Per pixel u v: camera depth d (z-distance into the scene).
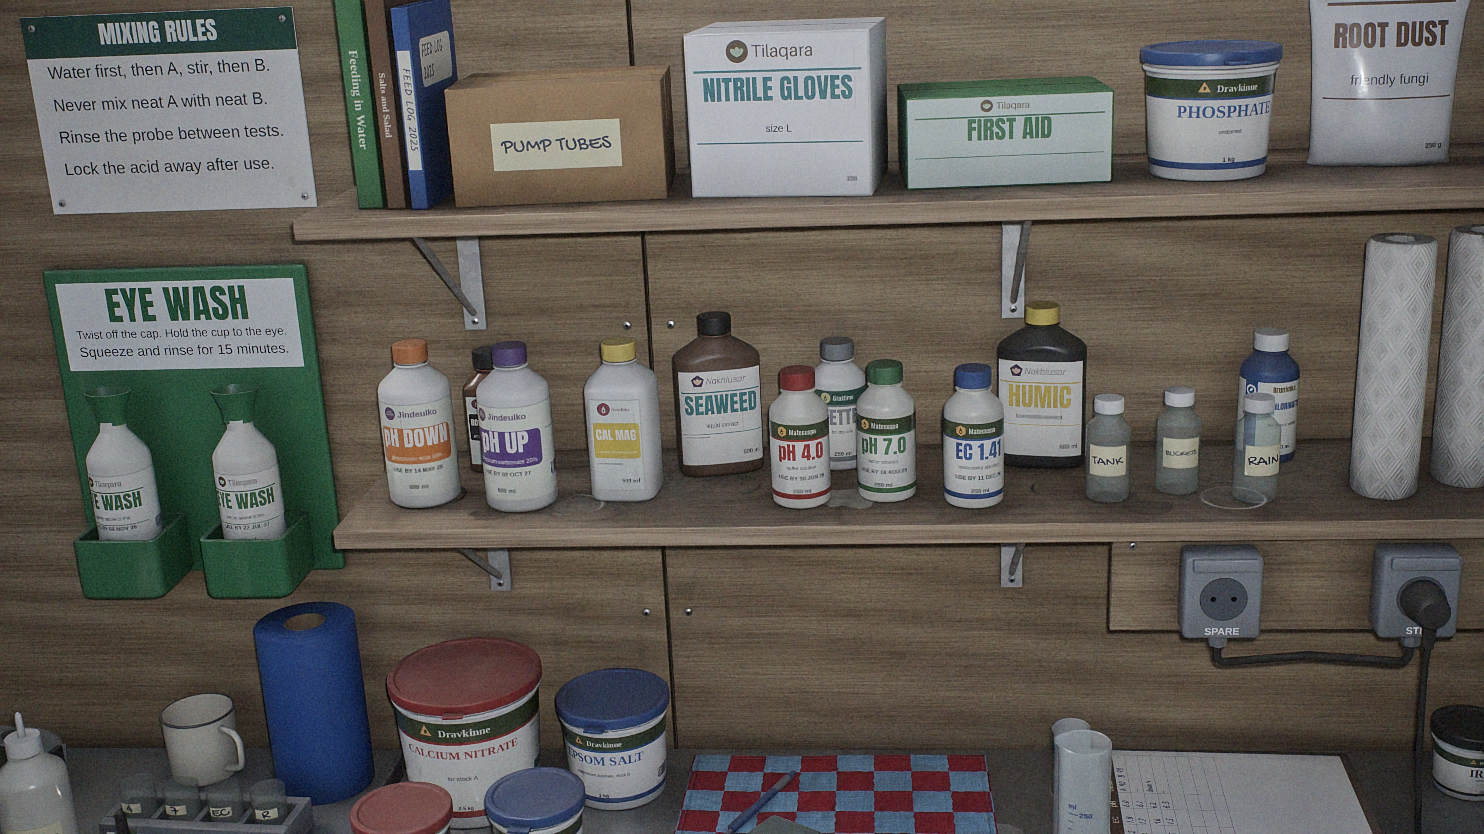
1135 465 1.668
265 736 1.949
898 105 1.585
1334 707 1.820
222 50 1.696
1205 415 1.729
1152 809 1.716
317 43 1.687
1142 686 1.832
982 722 1.862
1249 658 1.564
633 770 1.756
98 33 1.702
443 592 1.870
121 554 1.772
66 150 1.744
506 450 1.592
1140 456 1.693
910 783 1.794
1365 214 1.650
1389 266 1.480
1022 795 1.763
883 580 1.819
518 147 1.503
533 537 1.576
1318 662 1.805
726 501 1.621
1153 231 1.674
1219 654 1.559
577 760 1.764
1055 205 1.435
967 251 1.697
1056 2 1.613
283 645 1.750
